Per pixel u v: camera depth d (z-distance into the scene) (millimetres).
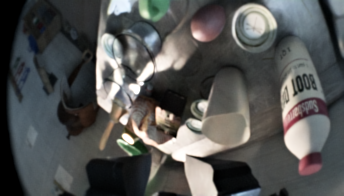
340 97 187
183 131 683
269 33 251
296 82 183
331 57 208
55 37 1595
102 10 339
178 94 494
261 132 391
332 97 200
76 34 1743
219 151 530
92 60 1991
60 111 1054
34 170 863
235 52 329
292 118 171
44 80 1128
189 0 275
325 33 186
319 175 182
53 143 1246
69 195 62
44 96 1300
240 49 318
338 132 170
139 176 104
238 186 73
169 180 825
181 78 447
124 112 717
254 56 316
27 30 1001
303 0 177
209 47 343
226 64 361
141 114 528
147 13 233
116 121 688
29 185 685
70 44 1786
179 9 296
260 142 404
